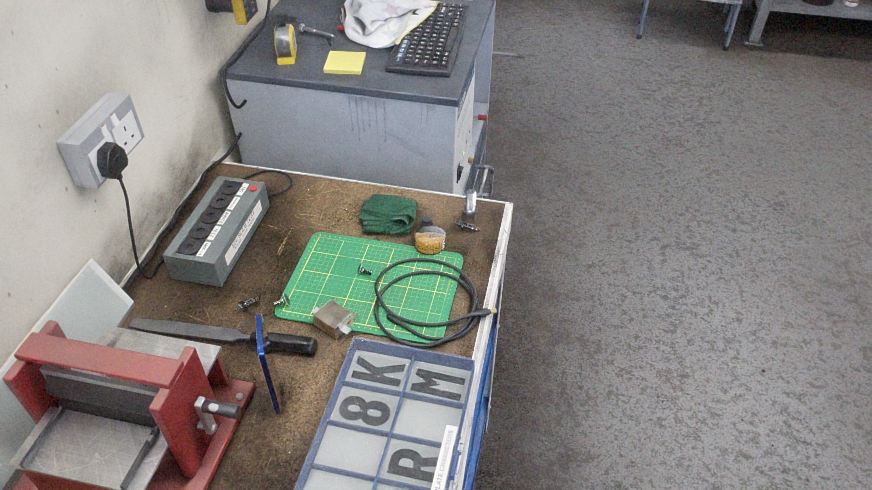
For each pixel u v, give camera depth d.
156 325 1.167
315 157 1.531
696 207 2.659
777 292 2.343
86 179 1.072
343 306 1.202
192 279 1.240
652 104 3.179
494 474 1.863
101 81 1.111
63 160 1.053
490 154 2.899
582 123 3.067
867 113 3.131
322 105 1.428
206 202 1.312
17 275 0.995
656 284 2.368
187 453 0.931
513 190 2.729
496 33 3.671
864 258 2.462
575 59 3.475
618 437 1.945
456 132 1.435
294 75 1.403
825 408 2.015
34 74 0.969
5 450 0.975
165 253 1.213
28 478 0.962
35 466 0.883
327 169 1.548
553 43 3.594
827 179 2.786
